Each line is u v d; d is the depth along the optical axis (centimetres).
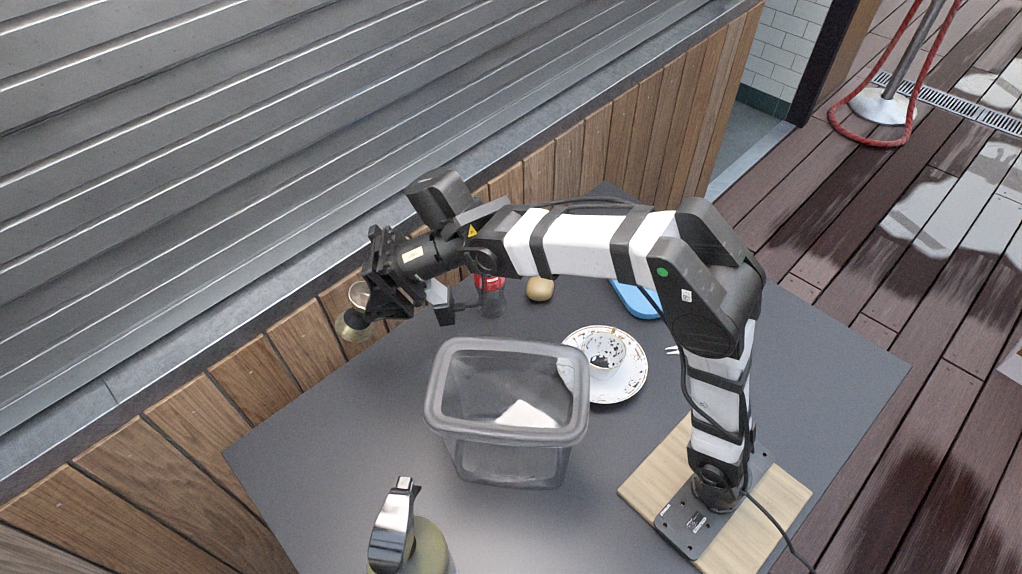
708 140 191.3
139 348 84.7
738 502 76.6
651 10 135.6
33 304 70.6
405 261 71.9
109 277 76.0
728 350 51.6
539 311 101.8
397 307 74.7
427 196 66.2
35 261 67.3
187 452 94.4
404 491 55.7
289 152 84.2
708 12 151.0
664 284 50.5
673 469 81.8
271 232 90.6
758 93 279.1
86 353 79.4
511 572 74.8
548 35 113.5
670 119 160.6
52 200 65.5
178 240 80.3
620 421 88.1
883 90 288.7
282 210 89.9
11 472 74.2
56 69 58.4
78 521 85.5
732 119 279.5
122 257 75.5
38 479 77.4
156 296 82.1
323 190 94.1
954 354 192.5
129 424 82.9
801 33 249.2
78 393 81.5
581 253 57.4
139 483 90.2
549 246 59.4
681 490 78.9
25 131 59.9
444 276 121.0
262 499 81.4
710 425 64.5
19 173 61.8
